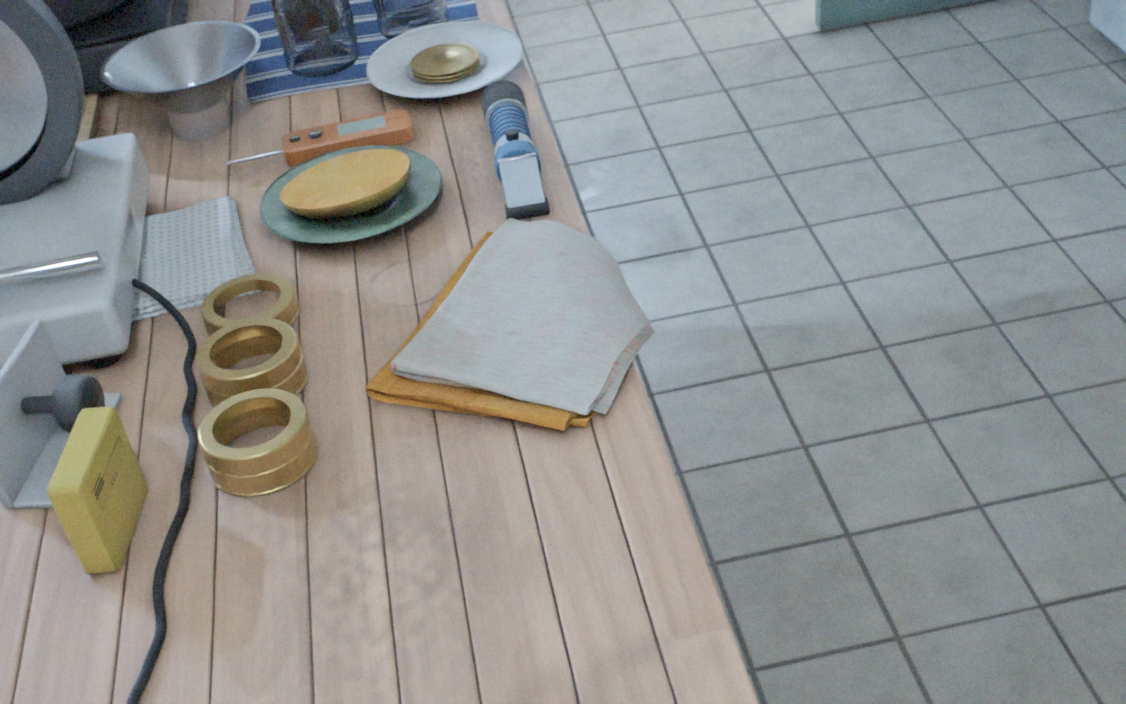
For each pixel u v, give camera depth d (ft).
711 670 2.343
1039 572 6.303
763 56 10.688
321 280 3.425
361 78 4.296
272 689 2.413
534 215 3.543
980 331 7.729
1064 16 10.677
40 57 3.275
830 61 10.501
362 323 3.266
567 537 2.629
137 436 3.015
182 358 3.226
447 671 2.403
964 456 6.954
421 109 4.097
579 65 10.909
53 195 3.492
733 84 10.377
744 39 10.959
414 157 3.754
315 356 3.176
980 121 9.554
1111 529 6.462
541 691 2.346
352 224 3.557
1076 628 6.031
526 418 2.865
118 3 4.407
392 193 3.558
